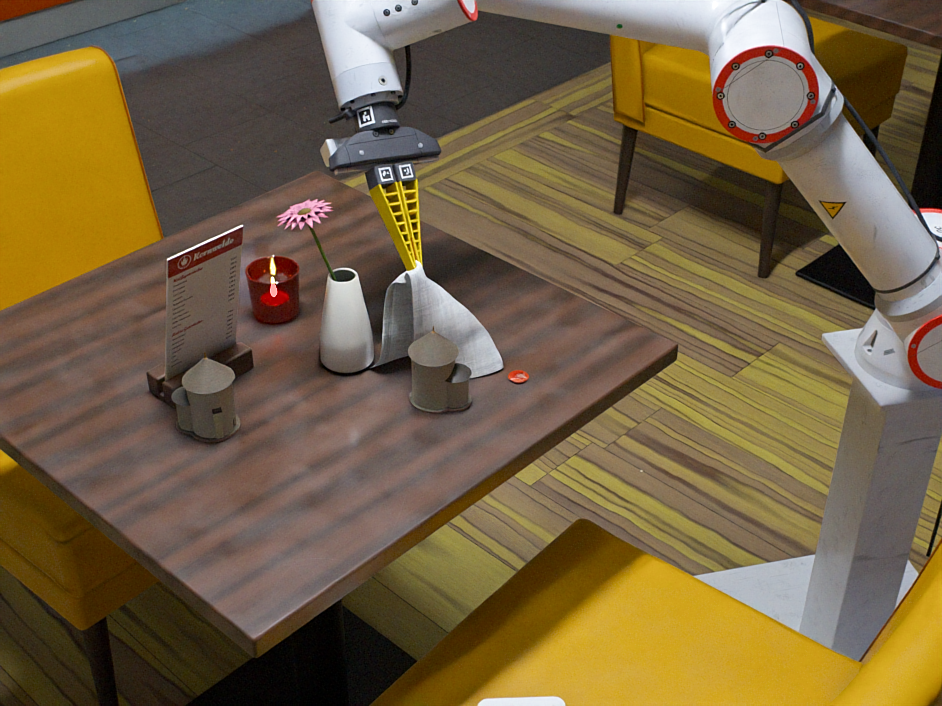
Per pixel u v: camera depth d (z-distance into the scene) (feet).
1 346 5.521
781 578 7.807
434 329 5.192
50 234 7.199
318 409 5.180
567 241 11.096
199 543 4.557
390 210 5.105
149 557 4.508
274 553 4.519
